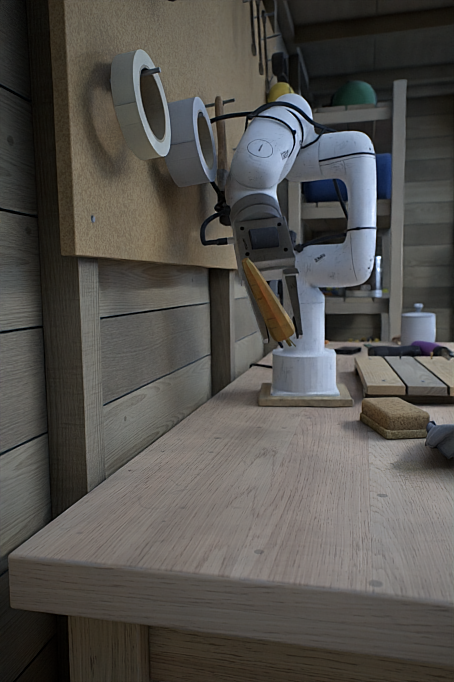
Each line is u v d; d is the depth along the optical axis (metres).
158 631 0.541
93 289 0.666
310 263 1.076
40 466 0.650
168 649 0.540
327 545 0.508
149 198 0.786
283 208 2.559
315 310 1.097
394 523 0.552
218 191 0.931
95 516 0.579
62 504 0.667
